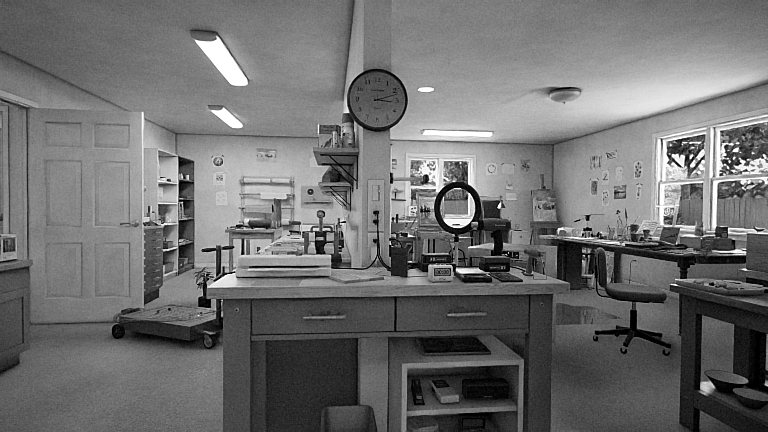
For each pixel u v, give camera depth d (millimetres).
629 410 2396
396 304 1445
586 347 3485
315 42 3345
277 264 1533
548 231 8479
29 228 3992
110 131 4043
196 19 2954
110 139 4044
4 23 3050
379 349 1845
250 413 1397
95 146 4032
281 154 7833
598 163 7015
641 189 6036
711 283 2211
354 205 2446
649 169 5886
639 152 6081
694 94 4731
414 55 3608
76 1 2709
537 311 1504
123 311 3754
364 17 1806
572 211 7766
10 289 2829
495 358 1514
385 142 1829
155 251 5013
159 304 4850
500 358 1514
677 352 3384
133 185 4081
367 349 1839
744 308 1861
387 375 1852
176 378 2777
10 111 4196
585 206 7368
